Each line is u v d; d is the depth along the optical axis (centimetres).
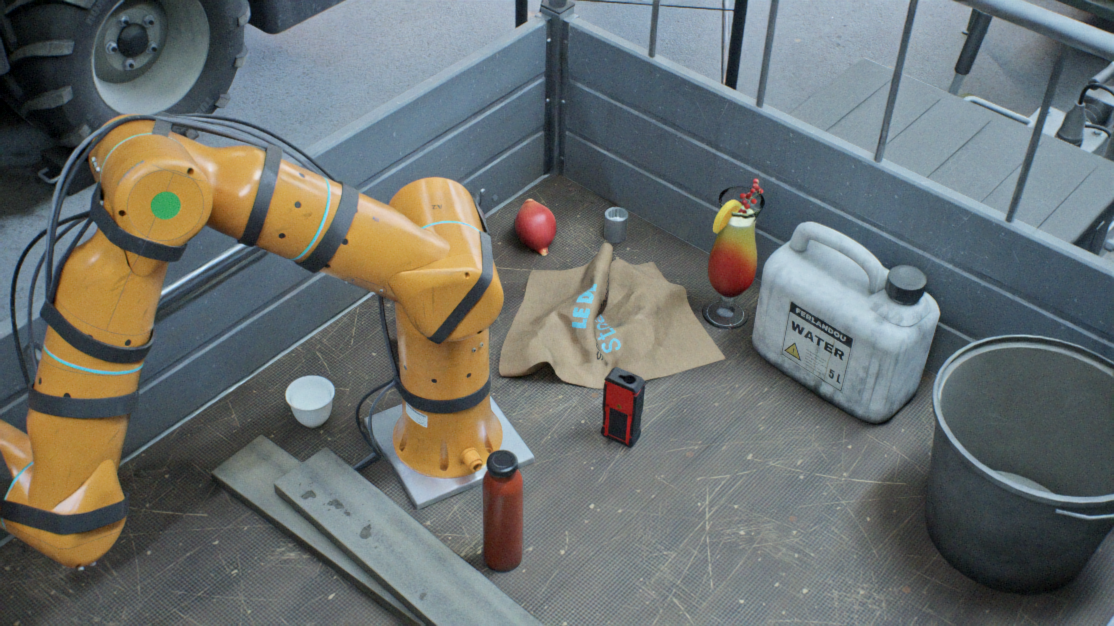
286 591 180.5
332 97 363.6
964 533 179.1
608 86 229.1
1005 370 187.9
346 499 186.6
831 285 199.5
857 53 386.1
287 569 183.1
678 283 227.9
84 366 143.1
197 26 333.5
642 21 396.3
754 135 212.9
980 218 192.6
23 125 350.7
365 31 388.6
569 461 198.4
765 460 199.4
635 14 399.1
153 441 199.5
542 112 239.1
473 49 382.9
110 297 141.2
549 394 208.2
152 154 138.1
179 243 141.2
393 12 396.6
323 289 214.2
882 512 192.8
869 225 207.1
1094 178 219.3
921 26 397.8
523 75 229.5
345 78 370.5
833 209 210.1
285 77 370.1
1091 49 168.3
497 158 235.4
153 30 331.3
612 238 234.8
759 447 201.3
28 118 323.1
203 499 191.6
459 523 189.5
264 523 188.7
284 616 177.6
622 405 195.8
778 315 206.5
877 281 196.1
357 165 206.7
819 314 199.5
